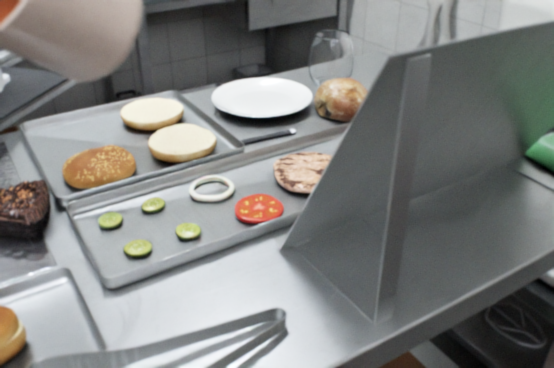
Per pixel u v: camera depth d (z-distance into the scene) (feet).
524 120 2.280
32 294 1.950
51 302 1.915
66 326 1.817
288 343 1.754
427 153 2.029
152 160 2.796
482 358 4.894
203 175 2.650
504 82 1.815
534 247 2.161
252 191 2.530
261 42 9.910
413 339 1.862
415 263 2.088
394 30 7.324
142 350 1.645
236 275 2.037
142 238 2.229
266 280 2.012
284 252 2.151
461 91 1.702
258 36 9.823
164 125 3.069
